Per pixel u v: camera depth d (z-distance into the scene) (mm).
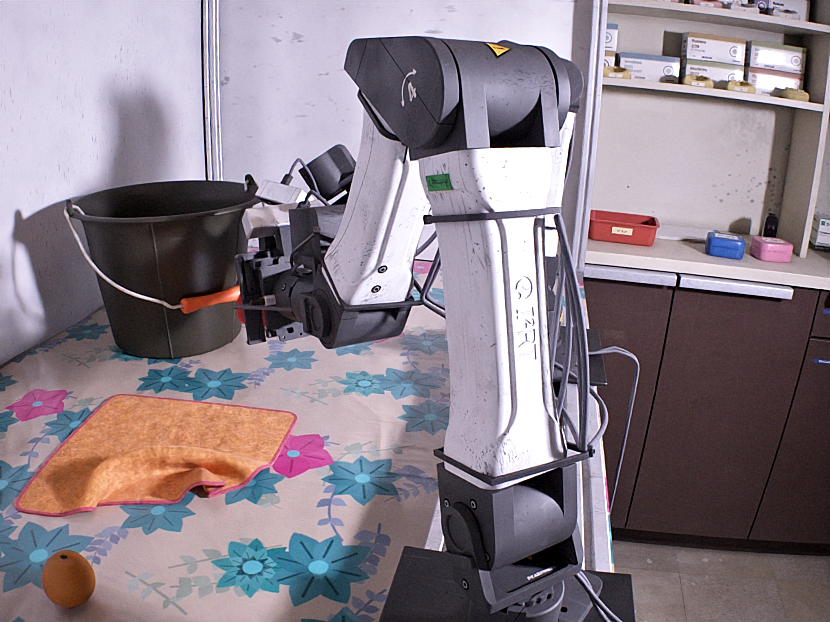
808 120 1505
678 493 1678
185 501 657
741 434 1580
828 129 1602
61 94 988
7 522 590
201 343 990
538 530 386
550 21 1286
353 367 980
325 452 761
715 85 1556
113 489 656
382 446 778
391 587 496
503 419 370
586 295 1548
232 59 1450
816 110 1409
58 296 1052
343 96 1427
